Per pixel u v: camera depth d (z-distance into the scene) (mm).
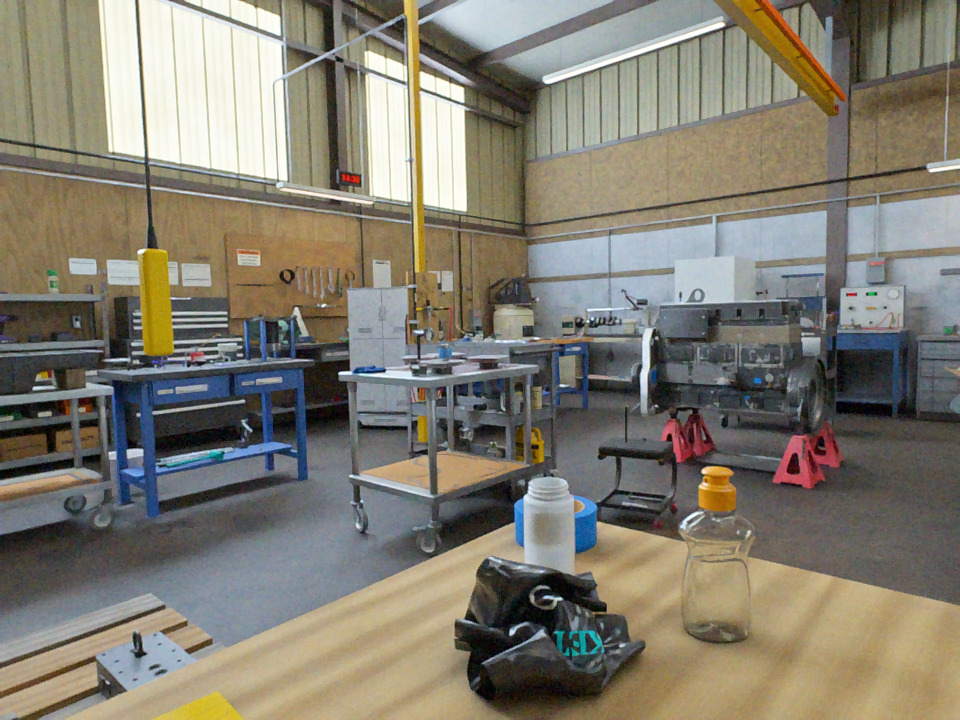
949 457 4582
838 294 7147
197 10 5956
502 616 555
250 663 554
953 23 6463
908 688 495
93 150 5502
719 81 8077
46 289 5101
